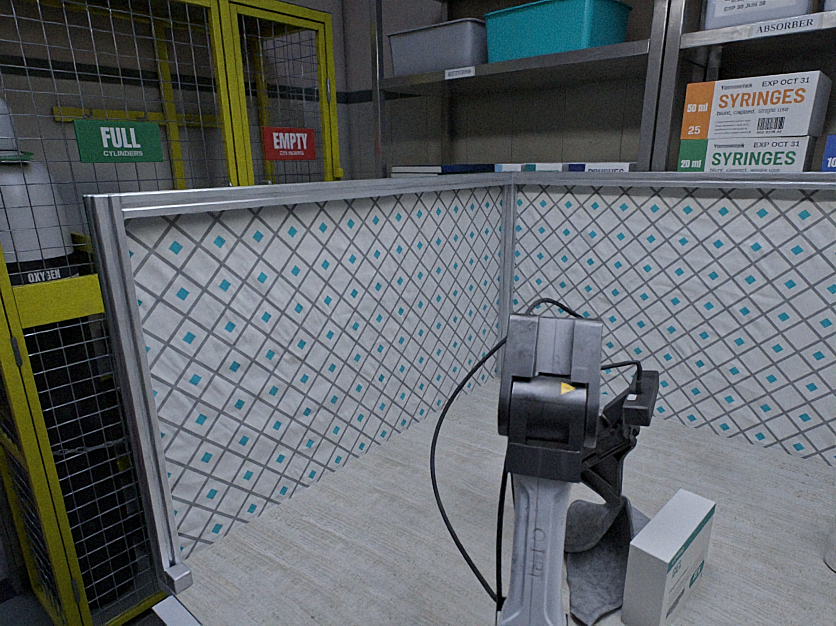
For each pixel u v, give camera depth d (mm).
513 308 1480
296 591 787
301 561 845
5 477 1629
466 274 1326
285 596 779
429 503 981
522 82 1648
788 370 1089
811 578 799
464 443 1185
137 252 713
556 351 543
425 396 1284
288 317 925
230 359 851
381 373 1143
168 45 1807
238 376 868
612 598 757
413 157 2250
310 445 1020
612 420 716
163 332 759
